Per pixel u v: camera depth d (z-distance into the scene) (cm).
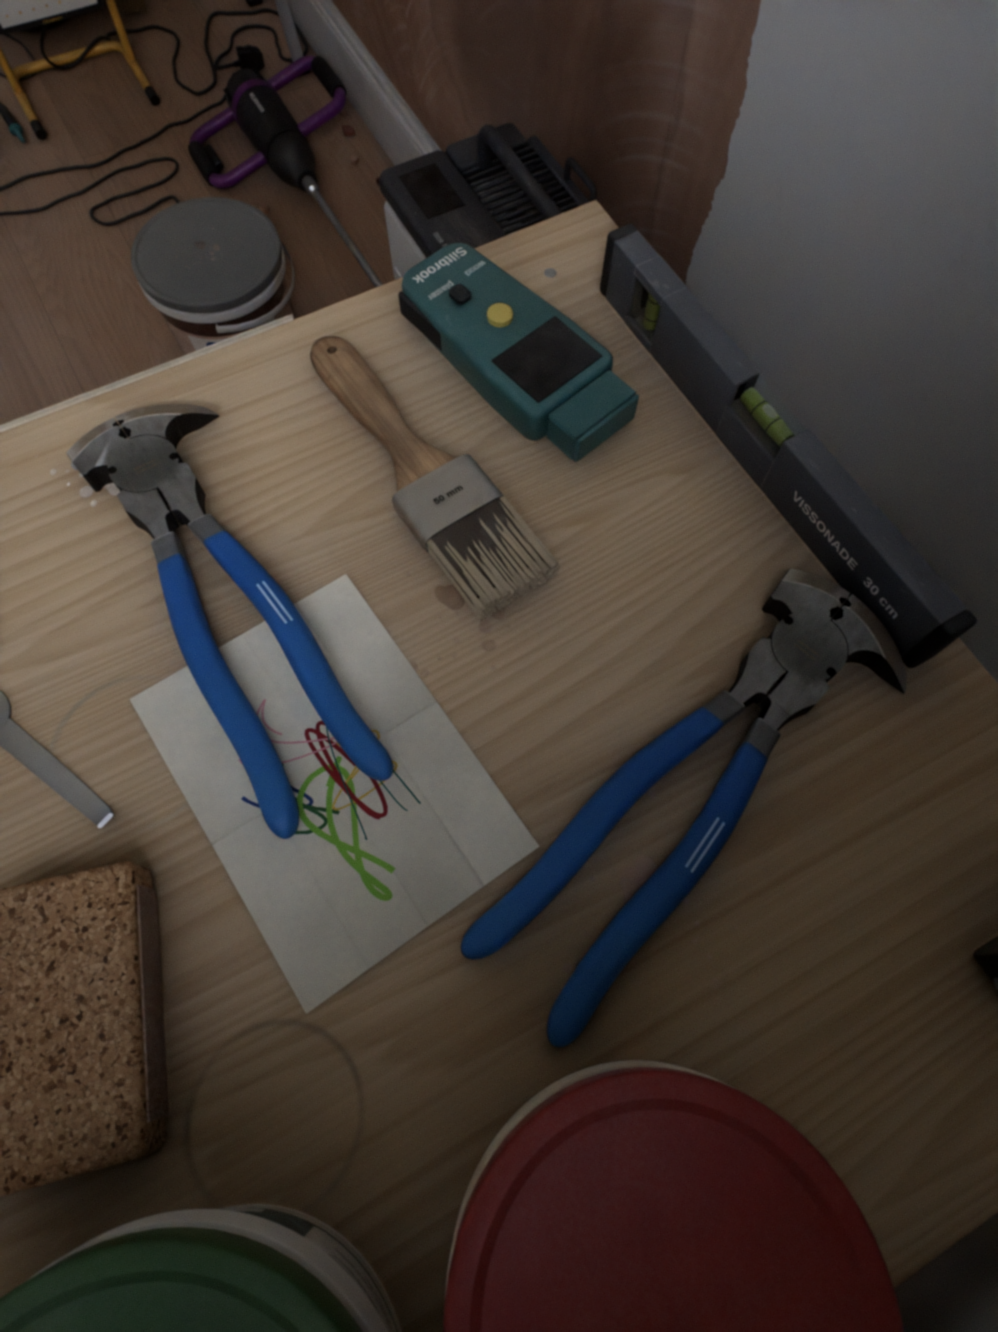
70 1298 23.3
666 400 48.4
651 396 48.5
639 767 38.2
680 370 47.5
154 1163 33.5
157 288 127.8
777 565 44.2
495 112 123.7
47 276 155.5
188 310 127.4
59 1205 32.9
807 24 69.6
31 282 154.9
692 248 96.2
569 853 36.7
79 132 170.3
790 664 40.2
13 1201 33.0
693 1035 35.4
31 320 151.4
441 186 98.8
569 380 45.4
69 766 39.7
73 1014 33.0
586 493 45.9
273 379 48.7
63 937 34.0
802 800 39.3
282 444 47.0
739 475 46.4
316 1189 33.2
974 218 64.0
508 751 40.1
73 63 174.8
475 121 130.9
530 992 36.0
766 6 72.4
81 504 45.3
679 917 37.2
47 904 34.5
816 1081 34.8
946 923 37.2
